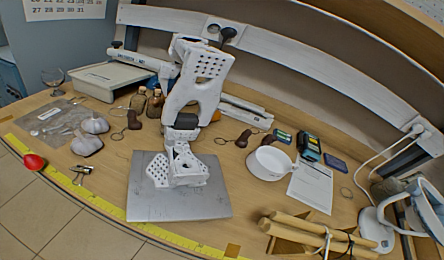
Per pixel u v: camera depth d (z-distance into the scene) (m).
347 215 0.360
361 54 0.354
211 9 0.409
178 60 0.292
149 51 0.610
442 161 0.423
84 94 0.444
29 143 0.274
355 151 0.578
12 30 0.240
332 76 0.369
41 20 0.283
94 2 0.363
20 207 0.714
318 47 0.398
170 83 0.505
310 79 0.490
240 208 0.311
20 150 0.254
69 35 0.405
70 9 0.324
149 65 0.487
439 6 0.144
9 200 0.709
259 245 0.259
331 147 0.607
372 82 0.328
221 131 0.477
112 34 0.558
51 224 0.730
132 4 0.368
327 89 0.490
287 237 0.203
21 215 0.684
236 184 0.353
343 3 0.199
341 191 0.419
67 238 0.709
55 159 0.273
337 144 0.593
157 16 0.389
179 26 0.402
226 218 0.288
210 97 0.216
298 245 0.204
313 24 0.348
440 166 0.440
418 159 0.450
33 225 0.677
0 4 0.170
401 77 0.338
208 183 0.318
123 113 0.426
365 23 0.243
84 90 0.430
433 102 0.326
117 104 0.448
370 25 0.239
